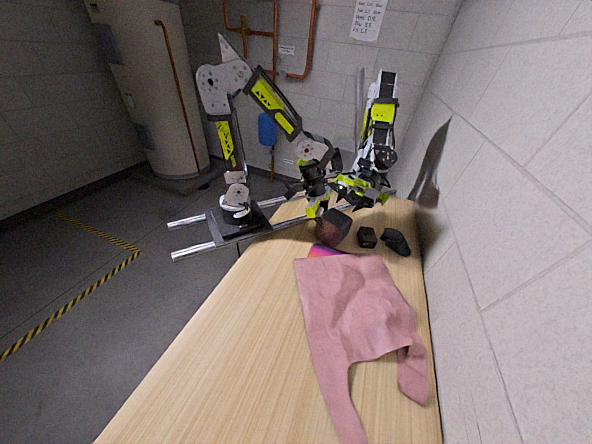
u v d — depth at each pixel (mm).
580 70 317
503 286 333
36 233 1617
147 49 1538
